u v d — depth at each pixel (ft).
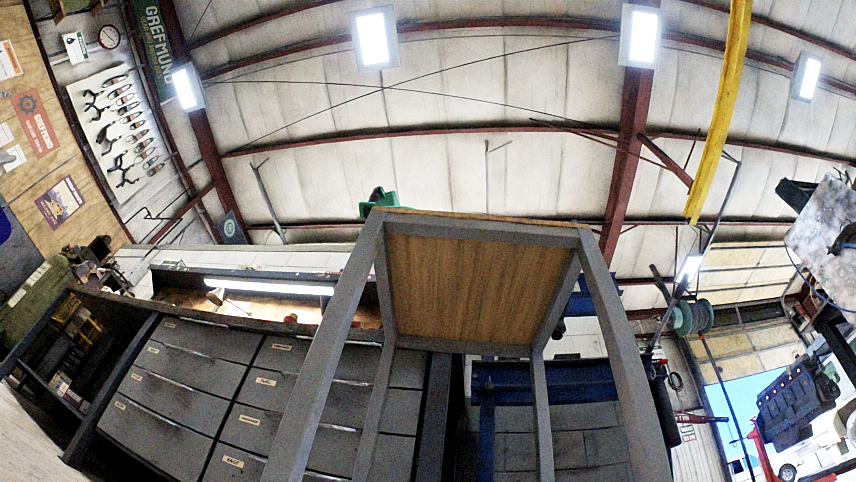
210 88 15.154
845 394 6.657
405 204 18.050
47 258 6.707
